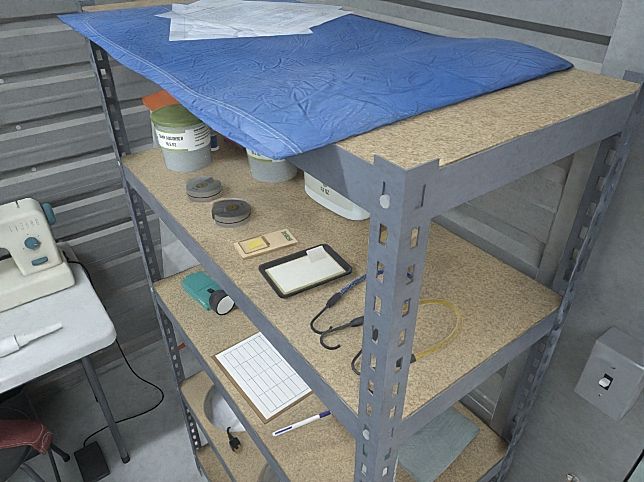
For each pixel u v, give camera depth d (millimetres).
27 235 1482
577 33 628
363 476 602
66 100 1651
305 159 462
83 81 1656
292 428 974
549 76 580
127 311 2207
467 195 421
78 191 1812
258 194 994
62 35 1559
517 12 677
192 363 2301
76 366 2169
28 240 1478
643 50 570
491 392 988
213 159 1129
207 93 506
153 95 1692
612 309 713
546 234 759
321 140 412
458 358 637
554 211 733
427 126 449
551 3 636
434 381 606
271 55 646
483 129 443
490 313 707
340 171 422
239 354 1134
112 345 2242
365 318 469
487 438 963
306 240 859
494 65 557
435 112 479
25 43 1510
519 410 901
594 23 603
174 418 2055
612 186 616
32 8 1481
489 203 829
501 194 800
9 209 1470
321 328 681
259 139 404
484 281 767
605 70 611
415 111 465
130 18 852
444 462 913
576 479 871
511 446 914
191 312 1257
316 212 937
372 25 809
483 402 1019
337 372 617
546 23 650
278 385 1062
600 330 740
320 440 958
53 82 1605
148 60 626
